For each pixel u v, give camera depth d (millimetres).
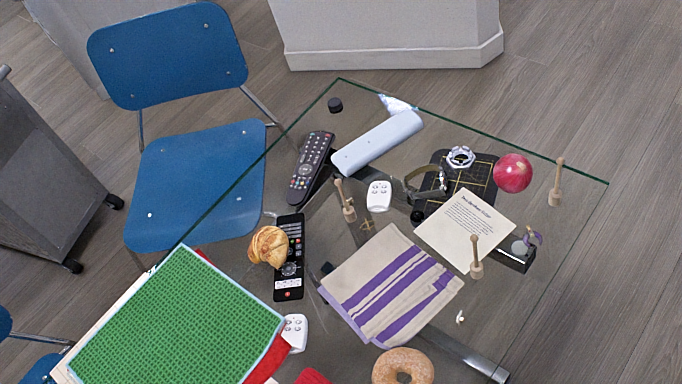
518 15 2318
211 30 1406
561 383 1410
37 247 1907
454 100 2101
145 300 947
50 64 2975
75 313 1905
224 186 1488
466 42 2106
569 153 1836
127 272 1962
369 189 975
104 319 953
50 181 1861
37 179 1810
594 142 1840
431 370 757
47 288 2004
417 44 2169
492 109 2031
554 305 1540
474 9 1975
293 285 892
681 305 1452
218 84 1516
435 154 1004
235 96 2414
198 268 963
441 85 2166
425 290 843
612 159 1783
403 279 861
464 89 2125
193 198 1489
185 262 977
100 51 1436
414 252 890
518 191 896
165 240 1427
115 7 2327
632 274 1538
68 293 1966
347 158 1018
